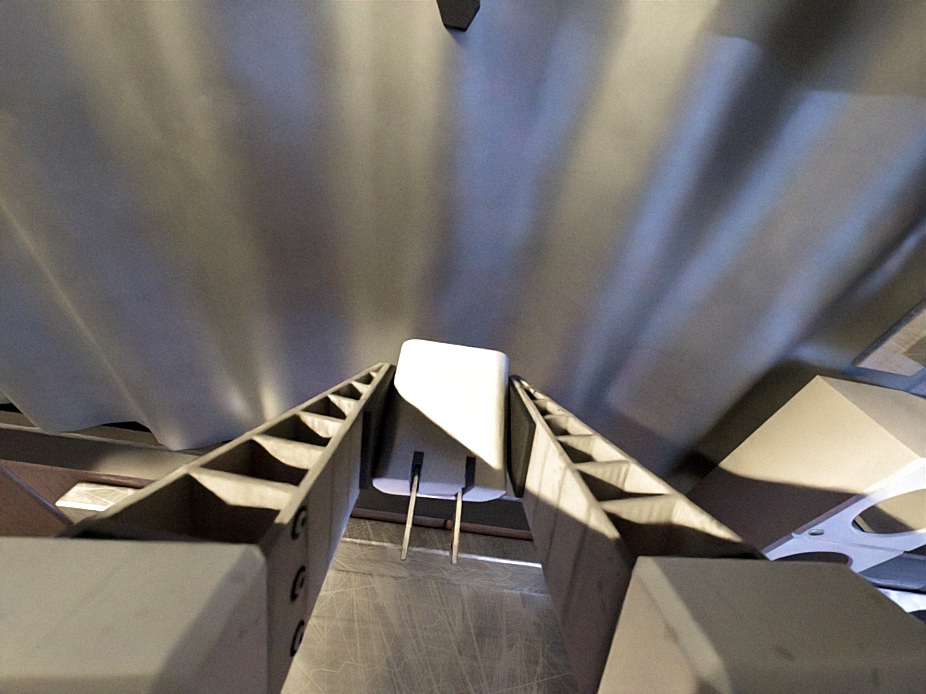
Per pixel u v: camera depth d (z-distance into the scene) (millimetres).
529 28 90
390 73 97
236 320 147
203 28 88
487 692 224
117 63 104
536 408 77
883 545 146
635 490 57
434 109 96
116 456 212
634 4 90
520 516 236
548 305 143
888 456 119
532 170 116
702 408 164
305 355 162
